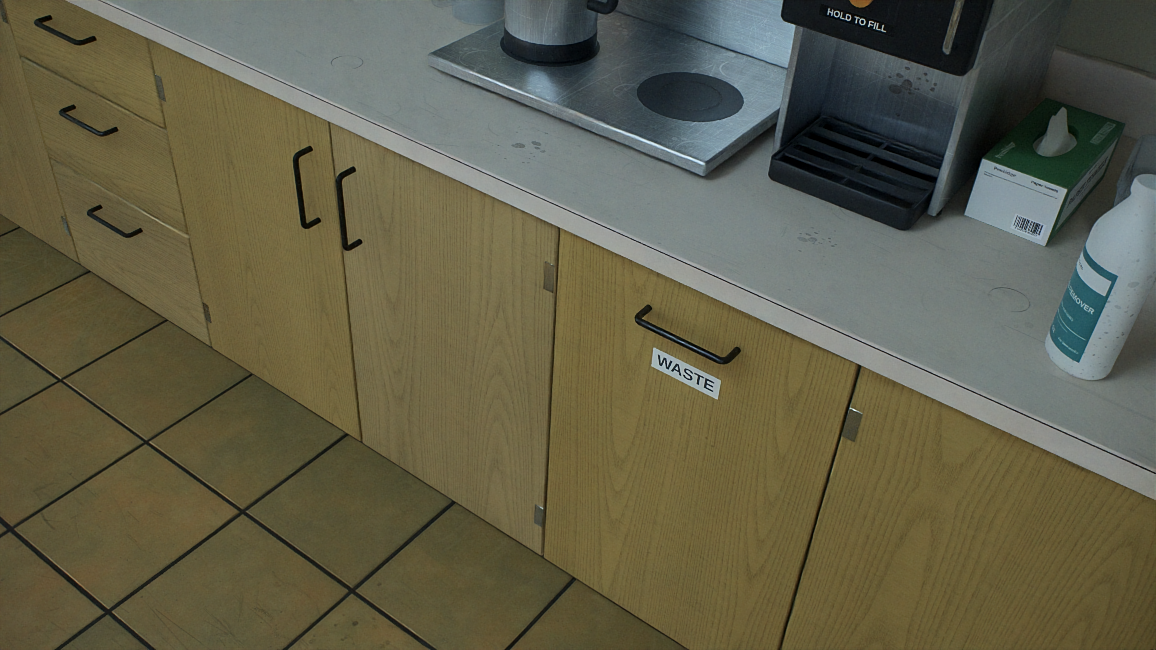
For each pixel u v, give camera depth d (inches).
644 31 71.83
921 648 58.37
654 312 58.23
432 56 67.43
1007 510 50.46
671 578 69.03
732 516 62.50
